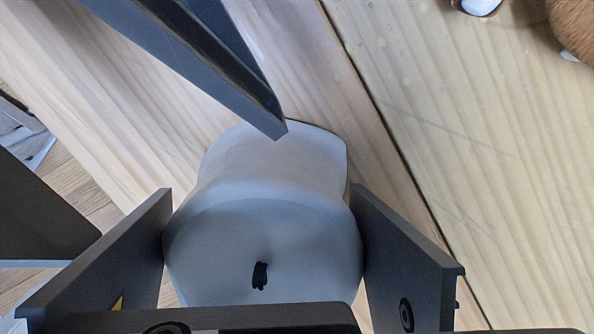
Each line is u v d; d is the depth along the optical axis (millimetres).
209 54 72
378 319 106
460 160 178
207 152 168
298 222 111
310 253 118
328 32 156
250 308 64
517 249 198
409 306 83
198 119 171
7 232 85
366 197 118
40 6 153
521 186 183
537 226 192
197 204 105
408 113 169
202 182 125
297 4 151
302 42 157
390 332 96
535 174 180
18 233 87
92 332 58
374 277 109
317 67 161
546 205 187
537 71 161
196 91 166
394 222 93
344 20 154
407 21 154
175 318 61
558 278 205
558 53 158
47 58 161
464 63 160
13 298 1186
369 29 155
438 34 156
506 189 184
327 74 163
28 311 56
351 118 170
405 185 183
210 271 120
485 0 115
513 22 153
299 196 107
